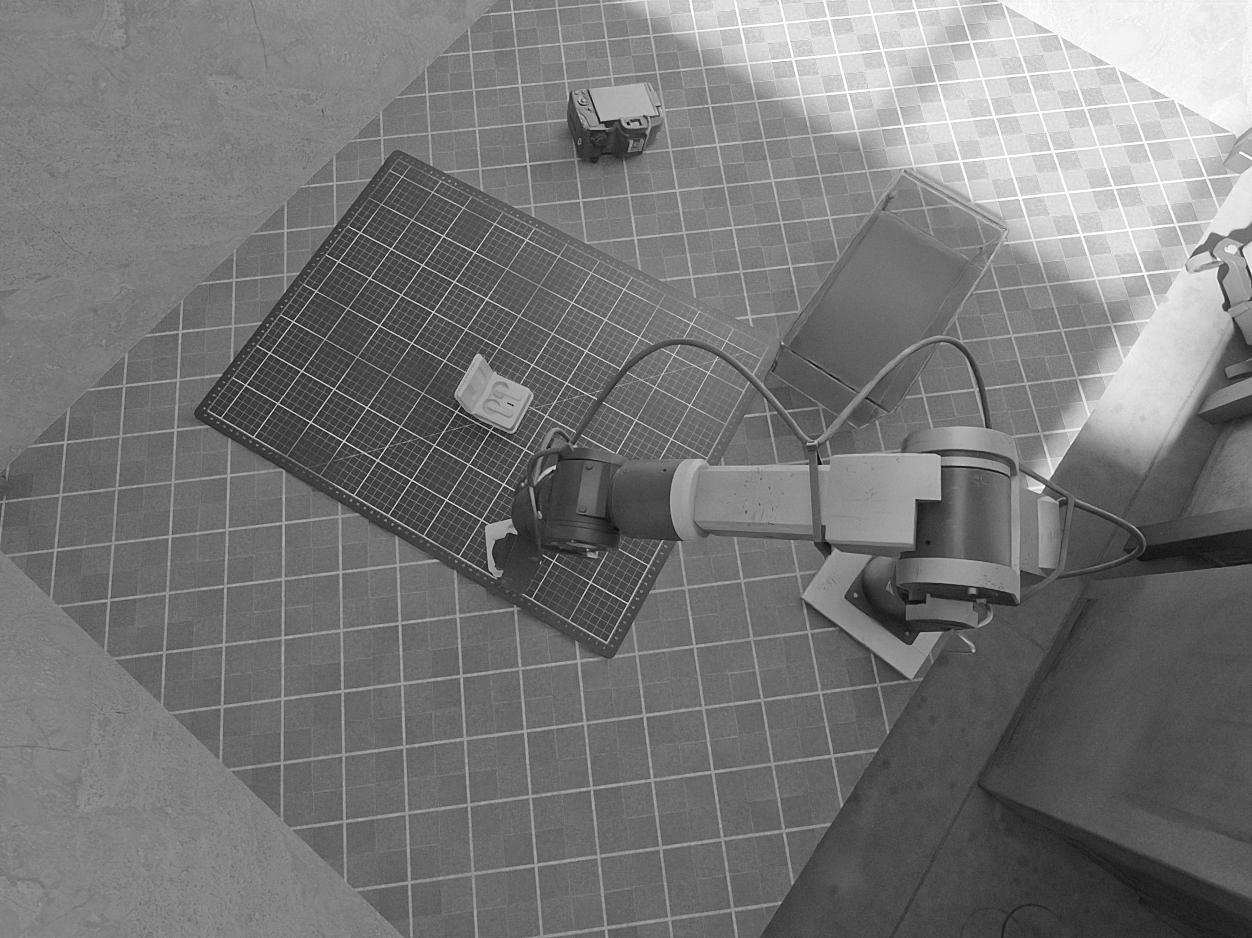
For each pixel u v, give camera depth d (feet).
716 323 2.783
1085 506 1.347
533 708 2.403
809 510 1.311
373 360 2.733
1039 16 3.175
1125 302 2.827
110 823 1.762
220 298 2.811
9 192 2.048
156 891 1.676
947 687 5.079
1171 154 3.017
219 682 2.420
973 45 3.168
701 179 2.972
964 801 4.877
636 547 2.543
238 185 2.687
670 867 2.275
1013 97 3.093
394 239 2.876
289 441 2.643
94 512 2.576
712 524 1.418
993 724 5.013
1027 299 2.829
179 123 2.341
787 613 2.492
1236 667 3.557
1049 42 3.175
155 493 2.597
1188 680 3.784
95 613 2.480
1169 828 3.309
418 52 3.021
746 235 2.901
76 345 2.543
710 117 3.056
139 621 2.473
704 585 2.517
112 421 2.671
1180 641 4.022
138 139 2.261
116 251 2.442
